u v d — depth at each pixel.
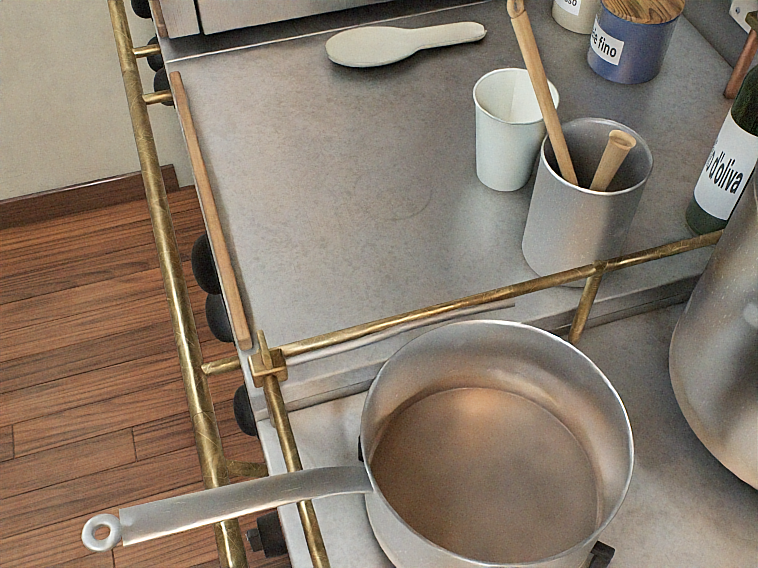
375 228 0.877
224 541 0.670
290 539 0.712
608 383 0.633
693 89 1.022
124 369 1.815
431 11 1.123
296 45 1.074
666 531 0.718
